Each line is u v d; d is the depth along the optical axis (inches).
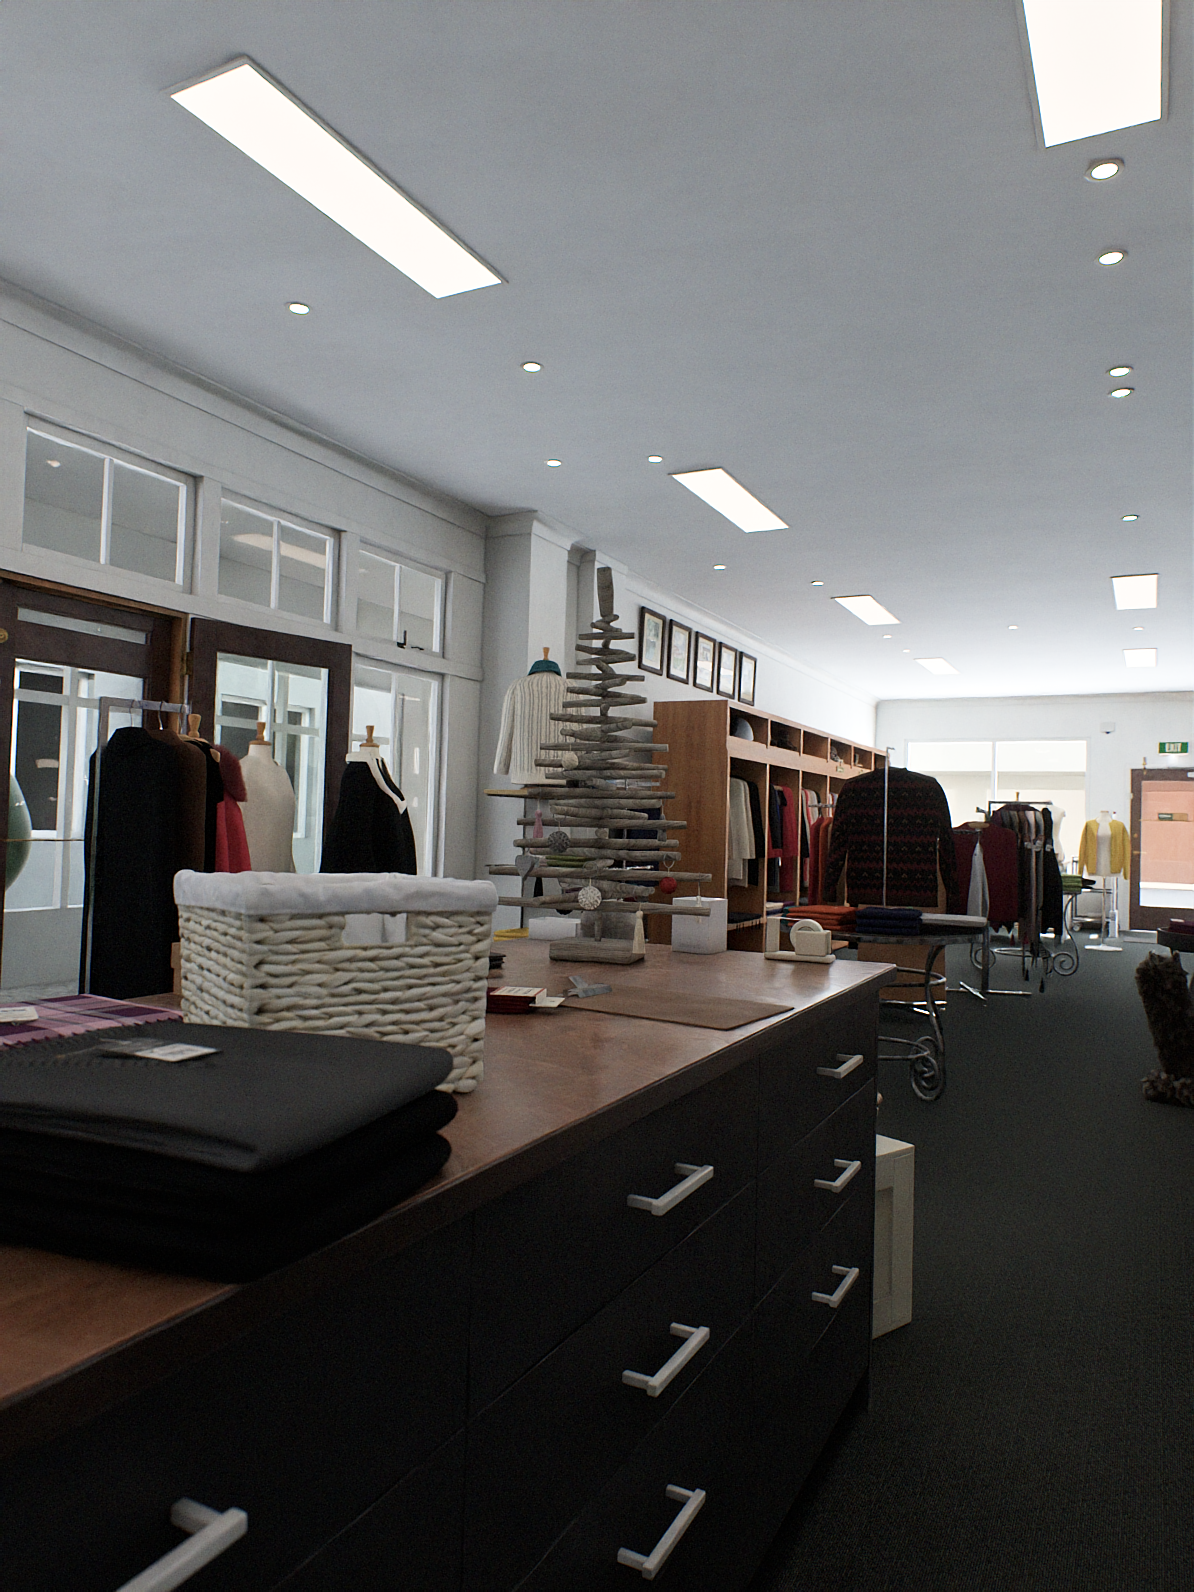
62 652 165.33
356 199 127.74
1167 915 533.01
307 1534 28.31
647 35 100.17
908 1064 213.52
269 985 37.93
